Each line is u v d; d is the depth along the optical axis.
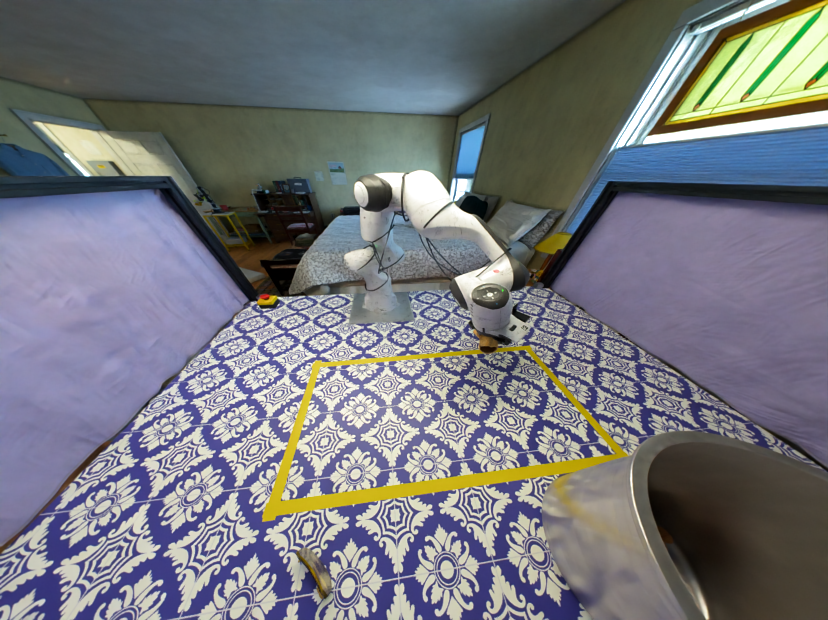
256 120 3.126
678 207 0.678
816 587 0.251
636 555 0.212
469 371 0.700
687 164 0.986
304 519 0.396
